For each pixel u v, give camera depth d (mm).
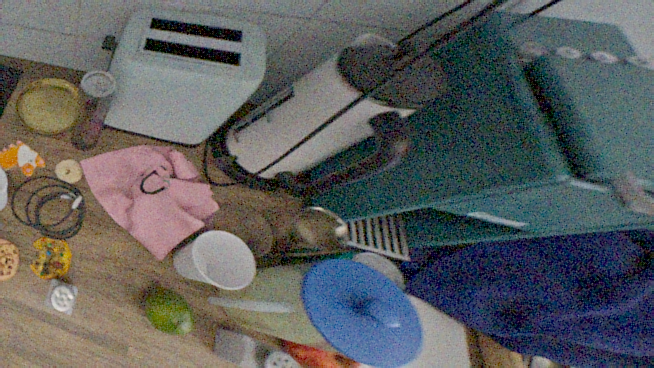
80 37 542
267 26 410
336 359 317
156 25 421
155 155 491
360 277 268
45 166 530
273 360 298
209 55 387
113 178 499
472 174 269
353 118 315
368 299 248
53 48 591
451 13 311
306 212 386
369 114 304
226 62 387
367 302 246
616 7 283
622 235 296
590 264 298
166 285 424
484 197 264
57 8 501
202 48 381
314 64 436
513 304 330
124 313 413
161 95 411
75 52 580
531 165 235
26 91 601
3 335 1206
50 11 512
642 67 242
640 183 205
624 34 270
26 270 452
